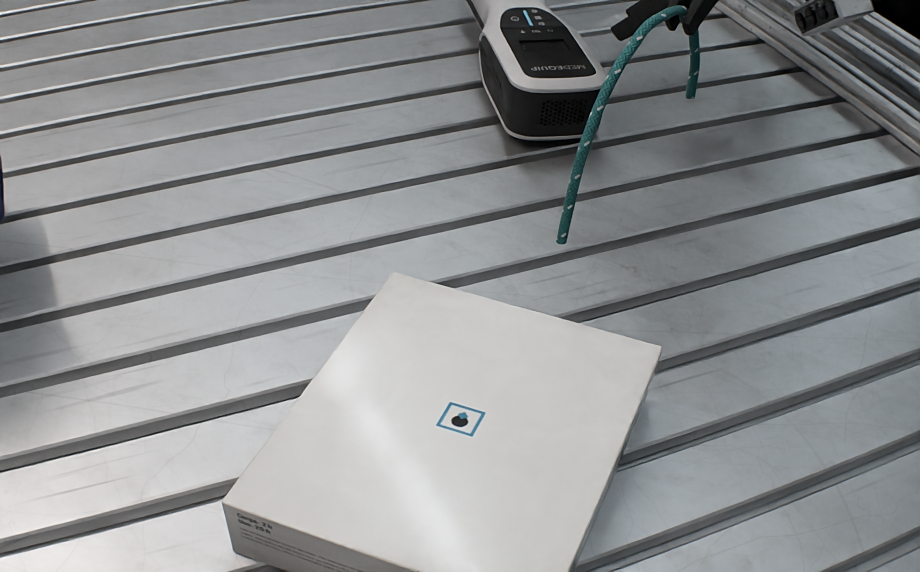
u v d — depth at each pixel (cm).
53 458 48.1
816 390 53.4
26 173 64.8
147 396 50.1
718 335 55.7
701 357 56.0
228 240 59.7
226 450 47.9
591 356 48.0
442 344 48.1
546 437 44.1
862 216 65.0
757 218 64.1
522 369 47.1
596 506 41.4
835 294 58.9
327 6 83.4
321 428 43.8
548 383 46.5
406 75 75.2
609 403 45.7
